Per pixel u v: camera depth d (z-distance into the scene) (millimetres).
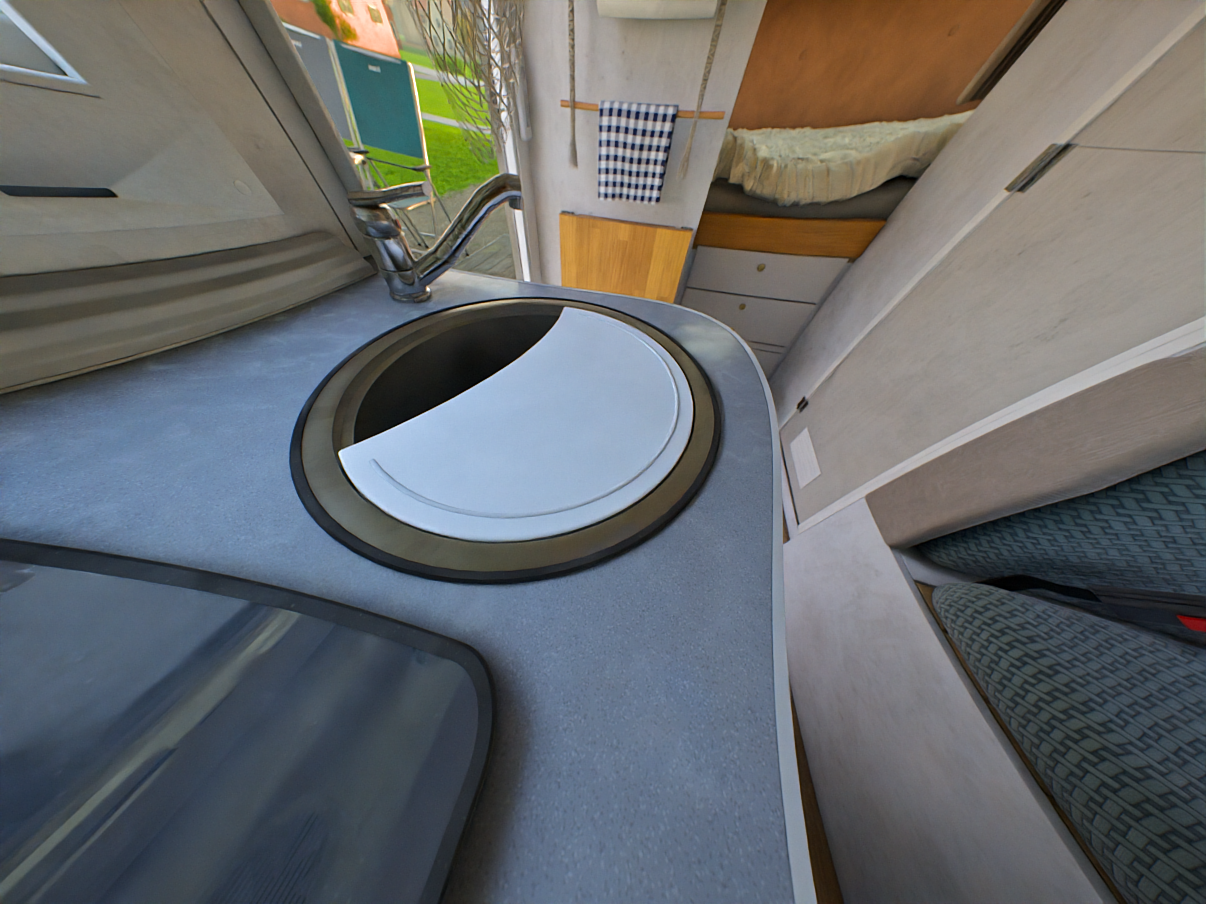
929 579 650
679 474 253
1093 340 602
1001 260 769
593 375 339
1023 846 496
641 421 293
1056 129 794
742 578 203
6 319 290
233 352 334
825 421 1143
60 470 240
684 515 232
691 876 134
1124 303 592
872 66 1849
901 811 616
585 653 172
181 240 367
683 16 630
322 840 130
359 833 130
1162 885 429
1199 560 504
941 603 594
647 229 866
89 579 186
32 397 280
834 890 717
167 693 156
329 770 139
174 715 152
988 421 674
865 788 674
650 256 913
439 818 131
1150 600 514
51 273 318
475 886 130
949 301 837
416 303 434
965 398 727
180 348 331
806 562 917
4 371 281
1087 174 709
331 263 440
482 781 136
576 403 306
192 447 254
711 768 149
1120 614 534
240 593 178
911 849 604
